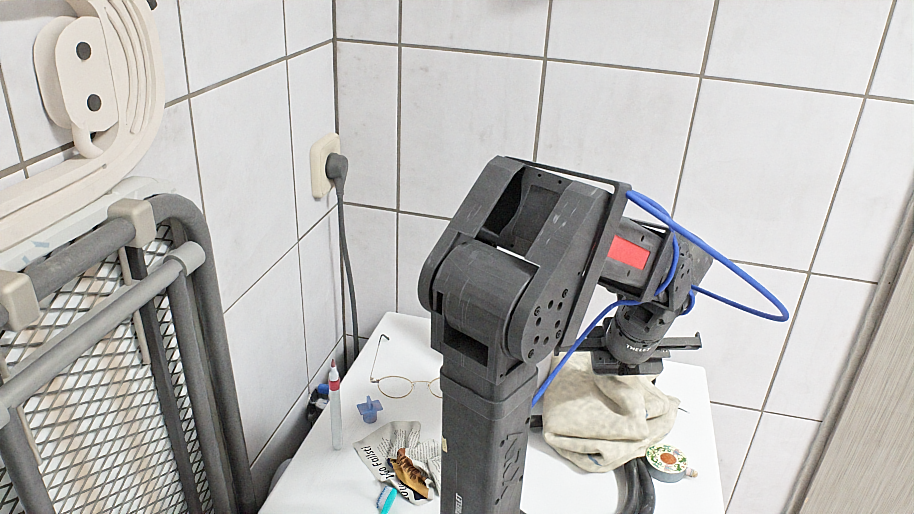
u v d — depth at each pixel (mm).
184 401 659
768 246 903
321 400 1046
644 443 771
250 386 839
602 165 910
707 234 917
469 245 425
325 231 1004
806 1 760
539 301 384
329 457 785
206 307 623
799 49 785
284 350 924
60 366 441
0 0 383
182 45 600
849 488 1011
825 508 1041
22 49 429
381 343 997
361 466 775
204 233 592
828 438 997
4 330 434
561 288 401
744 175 869
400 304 1098
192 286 626
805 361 966
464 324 411
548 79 876
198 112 640
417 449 763
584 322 1028
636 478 752
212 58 647
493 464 457
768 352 975
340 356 1155
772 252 906
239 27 685
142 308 567
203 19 622
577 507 735
